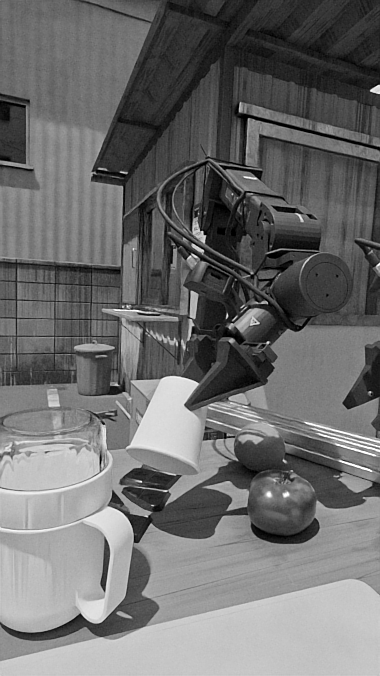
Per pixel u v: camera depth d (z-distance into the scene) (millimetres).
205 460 612
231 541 409
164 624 299
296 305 409
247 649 281
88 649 275
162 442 379
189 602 324
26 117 4852
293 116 2148
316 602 328
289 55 2209
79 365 4061
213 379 406
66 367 4560
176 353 2749
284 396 2356
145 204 3446
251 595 335
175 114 2767
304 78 2213
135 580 346
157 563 370
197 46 2235
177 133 2741
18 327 4325
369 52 2234
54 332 4473
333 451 599
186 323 2570
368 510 483
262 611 316
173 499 489
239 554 388
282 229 447
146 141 3656
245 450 555
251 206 522
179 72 2471
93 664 264
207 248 476
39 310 4385
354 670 268
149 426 395
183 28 2135
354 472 579
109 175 4340
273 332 444
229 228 559
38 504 261
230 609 317
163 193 3004
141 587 338
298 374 2376
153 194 3100
